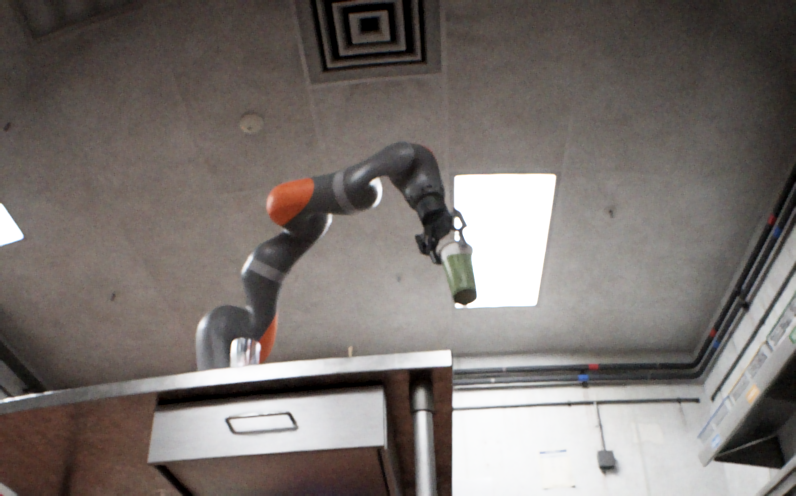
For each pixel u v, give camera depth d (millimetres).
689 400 4371
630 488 4171
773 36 1988
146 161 2704
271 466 1394
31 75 2030
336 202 1595
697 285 3819
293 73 2346
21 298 3512
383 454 1330
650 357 4537
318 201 1605
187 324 4040
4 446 1490
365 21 2134
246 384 1324
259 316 1788
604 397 4428
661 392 4426
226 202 3064
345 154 2840
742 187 2957
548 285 3871
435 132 2738
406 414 1487
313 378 1321
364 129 2699
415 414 1331
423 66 2356
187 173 2831
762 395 2628
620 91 2452
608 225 3344
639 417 4359
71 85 2155
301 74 2356
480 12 2086
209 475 1422
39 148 2453
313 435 1313
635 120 2612
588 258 3622
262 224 3255
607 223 3329
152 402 1361
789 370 2523
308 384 1342
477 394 4478
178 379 1332
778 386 2665
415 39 2215
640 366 4419
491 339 4427
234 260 3508
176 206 3039
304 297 3897
